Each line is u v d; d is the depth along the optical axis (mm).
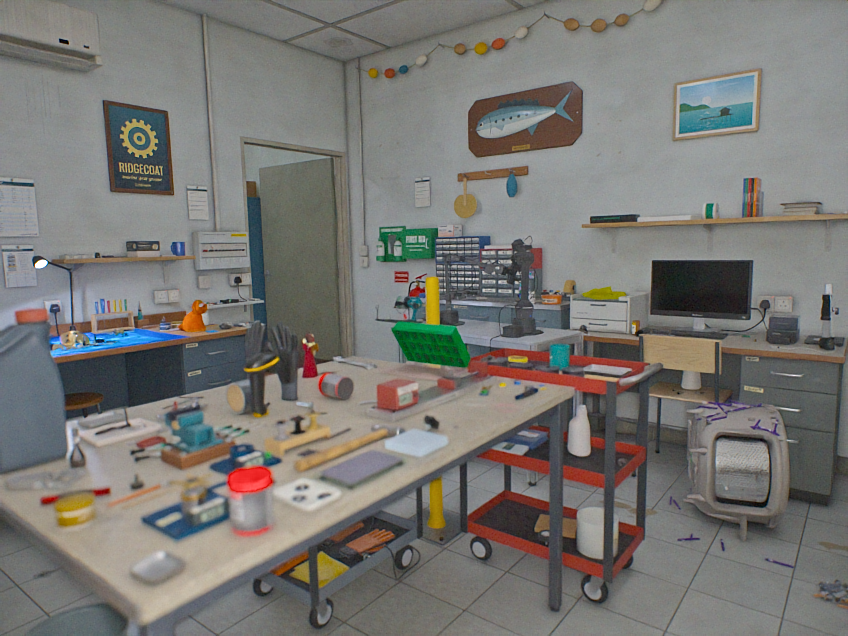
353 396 1892
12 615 2066
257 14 3997
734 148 3293
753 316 3327
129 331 3485
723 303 3274
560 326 3606
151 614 809
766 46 3146
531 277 3590
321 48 4708
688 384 3231
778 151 3165
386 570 2304
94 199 3505
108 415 1718
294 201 5482
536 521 2405
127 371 3685
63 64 3277
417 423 1592
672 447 3603
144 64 3693
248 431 1537
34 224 3253
